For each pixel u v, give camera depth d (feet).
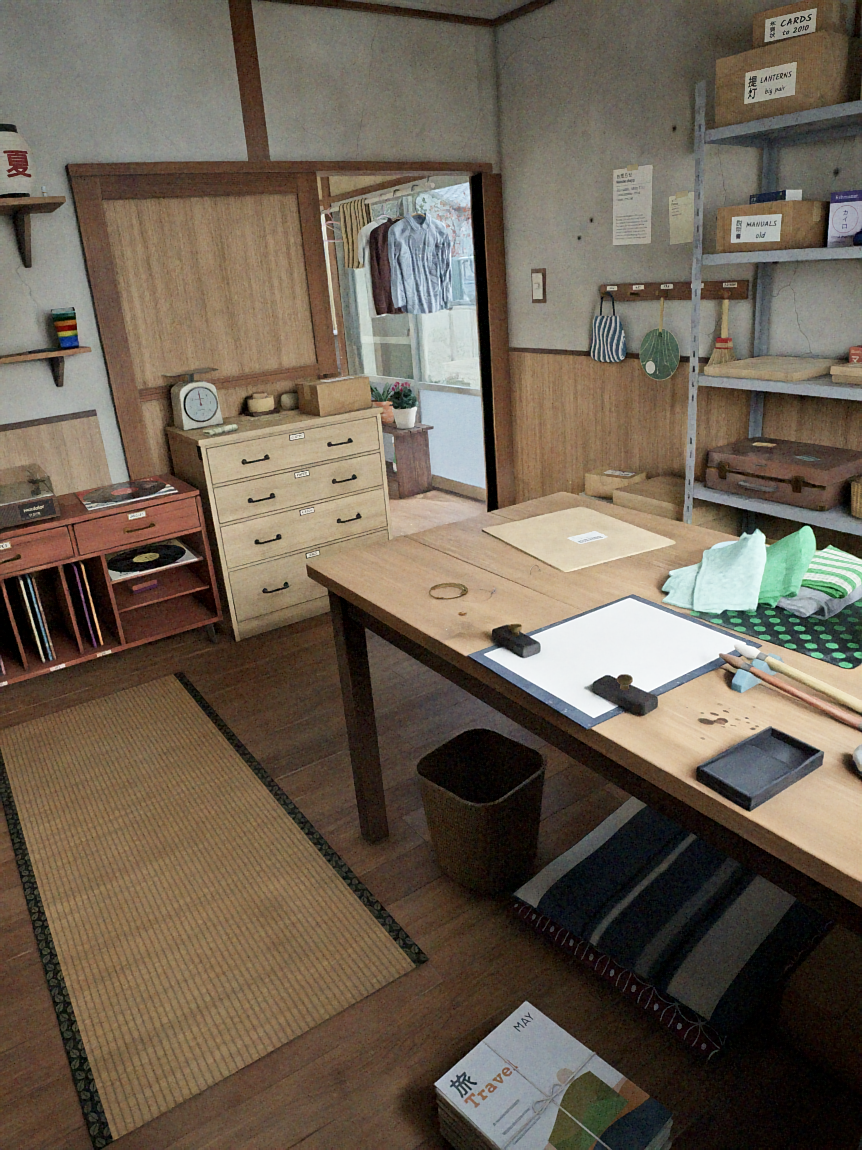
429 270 13.606
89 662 9.652
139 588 9.632
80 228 8.953
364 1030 4.576
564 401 12.337
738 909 4.700
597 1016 4.544
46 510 8.341
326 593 10.479
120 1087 4.287
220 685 8.839
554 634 4.083
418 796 6.684
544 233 11.711
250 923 5.429
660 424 10.855
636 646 3.884
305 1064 4.387
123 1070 4.389
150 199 9.326
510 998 4.714
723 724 3.197
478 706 8.002
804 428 9.060
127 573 9.174
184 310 9.918
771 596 4.123
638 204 10.144
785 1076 4.070
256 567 9.794
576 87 10.436
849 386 7.266
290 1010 4.727
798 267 8.586
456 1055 4.378
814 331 8.640
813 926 4.636
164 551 9.837
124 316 9.528
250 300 10.367
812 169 8.136
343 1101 4.159
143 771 7.300
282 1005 4.766
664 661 3.717
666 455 10.915
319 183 16.926
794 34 6.926
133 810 6.743
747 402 9.607
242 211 9.988
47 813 6.773
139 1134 4.032
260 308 10.474
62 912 5.626
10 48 8.148
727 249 7.979
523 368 12.936
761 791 2.680
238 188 9.840
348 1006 4.733
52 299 9.097
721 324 9.451
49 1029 4.691
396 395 15.122
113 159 9.049
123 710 8.425
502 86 11.571
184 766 7.335
